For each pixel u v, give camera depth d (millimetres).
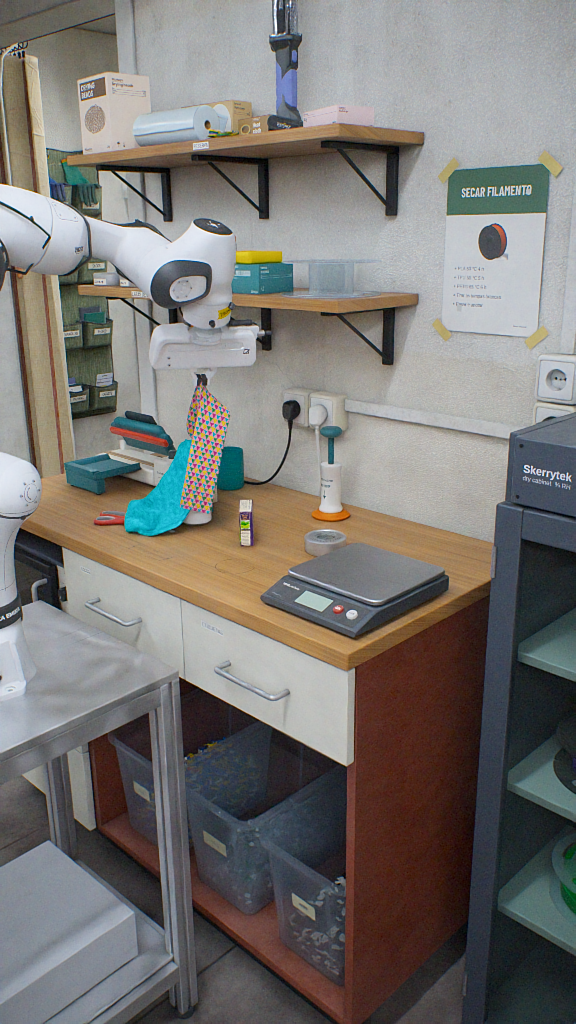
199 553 1677
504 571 1294
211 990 1727
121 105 1958
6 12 2507
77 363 4132
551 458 1202
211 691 1553
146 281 1434
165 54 2103
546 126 1484
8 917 1587
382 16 1658
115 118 1956
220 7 1943
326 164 1836
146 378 2444
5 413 3285
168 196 2200
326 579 1425
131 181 2286
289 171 1913
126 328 4299
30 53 3662
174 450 2088
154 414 2459
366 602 1349
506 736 1370
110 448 4384
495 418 1690
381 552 1541
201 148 1735
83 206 3904
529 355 1608
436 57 1599
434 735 1513
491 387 1681
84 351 4146
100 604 1762
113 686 1397
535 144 1505
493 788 1409
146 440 2161
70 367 4110
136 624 1681
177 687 1455
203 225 1445
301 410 1995
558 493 1207
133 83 1964
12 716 1315
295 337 2018
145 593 1632
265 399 2139
